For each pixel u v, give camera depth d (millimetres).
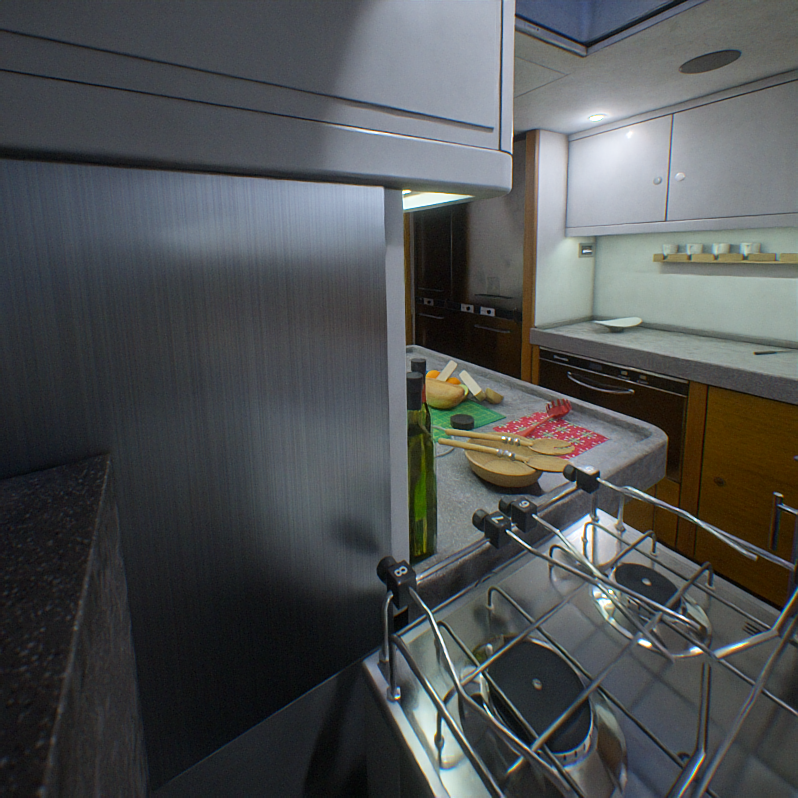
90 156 285
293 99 354
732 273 1918
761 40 1235
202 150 316
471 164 470
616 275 2398
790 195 1492
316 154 367
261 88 339
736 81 1547
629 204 1990
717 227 1688
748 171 1589
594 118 1932
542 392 1235
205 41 310
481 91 467
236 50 323
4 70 256
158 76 298
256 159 339
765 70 1454
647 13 1147
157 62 297
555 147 2192
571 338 2010
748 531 1466
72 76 272
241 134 331
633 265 2308
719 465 1526
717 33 1187
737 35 1202
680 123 1774
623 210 2018
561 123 2025
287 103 351
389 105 403
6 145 257
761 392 1389
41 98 263
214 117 319
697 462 1588
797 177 1472
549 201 2209
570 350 2020
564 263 2338
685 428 1616
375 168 402
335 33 366
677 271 2118
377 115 400
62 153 275
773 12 1085
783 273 1763
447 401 1138
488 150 484
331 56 366
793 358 1607
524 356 2282
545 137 2139
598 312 2515
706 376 1525
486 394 1216
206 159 319
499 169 496
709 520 1570
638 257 2281
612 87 1577
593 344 1911
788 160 1488
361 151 391
